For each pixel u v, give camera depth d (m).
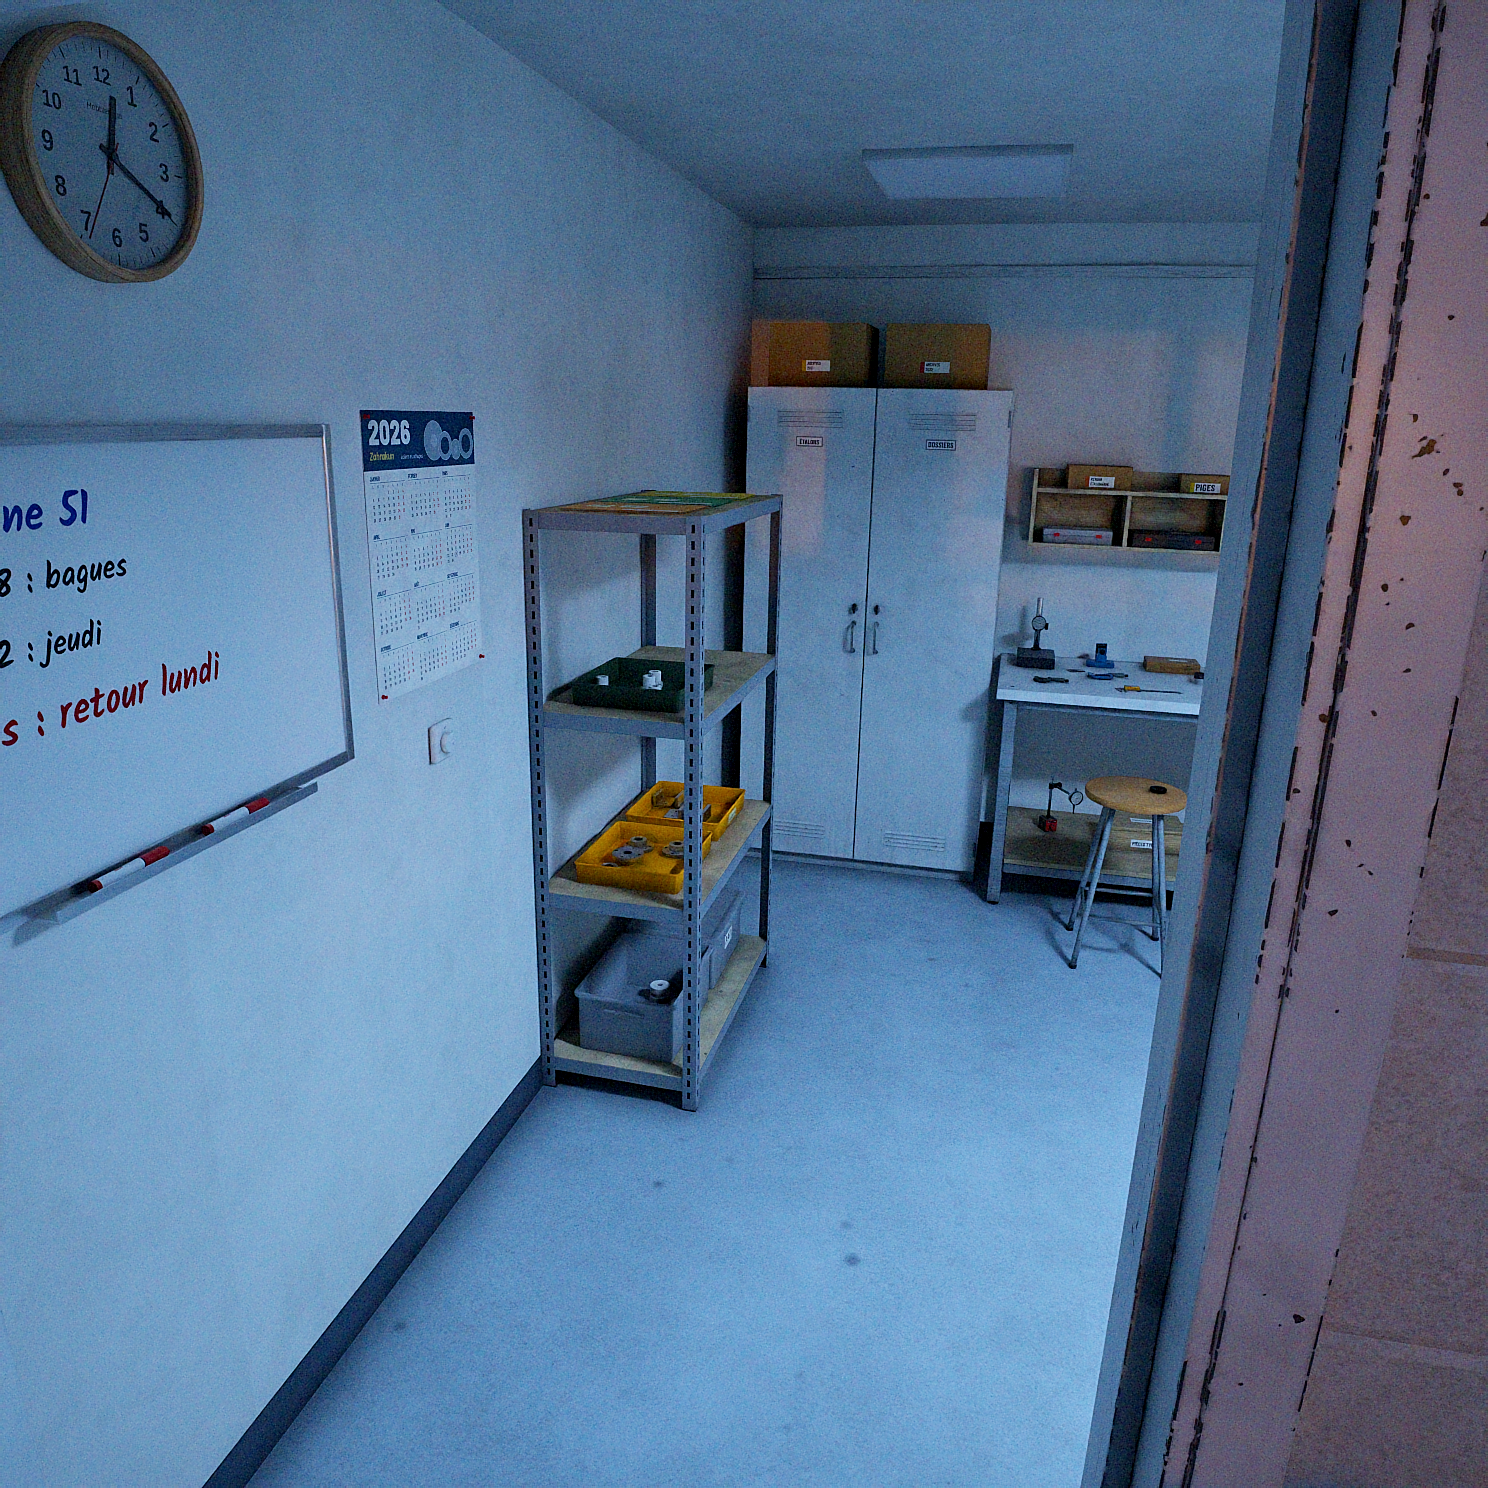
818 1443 1.989
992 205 3.918
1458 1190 0.477
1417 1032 0.463
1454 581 0.403
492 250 2.379
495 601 2.549
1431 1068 0.466
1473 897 0.442
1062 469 4.447
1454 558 0.401
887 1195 2.658
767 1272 2.405
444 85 2.124
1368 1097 0.463
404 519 2.134
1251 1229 0.492
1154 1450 0.561
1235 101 2.573
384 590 2.088
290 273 1.739
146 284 1.453
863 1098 3.047
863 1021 3.444
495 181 2.362
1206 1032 0.535
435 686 2.314
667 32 2.226
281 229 1.706
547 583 2.825
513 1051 2.867
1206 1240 0.500
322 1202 2.055
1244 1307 0.503
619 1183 2.683
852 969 3.773
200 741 1.621
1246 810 0.503
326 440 1.845
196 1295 1.722
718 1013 3.283
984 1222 2.570
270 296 1.698
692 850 2.762
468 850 2.525
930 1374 2.144
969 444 4.045
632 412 3.317
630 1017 3.012
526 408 2.615
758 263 4.543
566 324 2.793
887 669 4.344
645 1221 2.555
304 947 1.939
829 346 4.182
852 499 4.205
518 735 2.735
